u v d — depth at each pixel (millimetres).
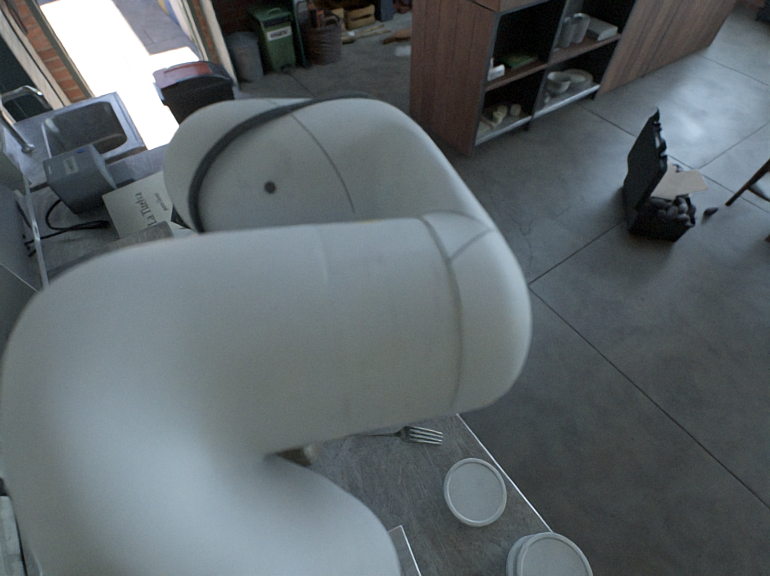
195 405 104
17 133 1111
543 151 2528
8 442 87
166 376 100
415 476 601
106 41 3565
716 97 2921
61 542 81
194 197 176
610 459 1451
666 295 1875
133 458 91
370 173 197
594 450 1470
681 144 2575
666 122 2724
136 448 92
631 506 1360
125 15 3920
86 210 937
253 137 181
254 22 2885
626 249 2044
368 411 127
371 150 195
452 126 2429
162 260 115
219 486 105
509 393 1602
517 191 2305
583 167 2434
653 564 1261
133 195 897
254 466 127
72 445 86
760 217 2179
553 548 454
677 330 1764
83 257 715
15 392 90
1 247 606
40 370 92
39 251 659
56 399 89
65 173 874
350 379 118
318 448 622
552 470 1431
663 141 1739
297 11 3138
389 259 127
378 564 137
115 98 1321
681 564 1259
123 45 3507
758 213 2197
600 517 1341
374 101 211
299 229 137
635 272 1957
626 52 2689
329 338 114
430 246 134
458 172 2407
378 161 196
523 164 2451
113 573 82
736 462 1438
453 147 2554
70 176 870
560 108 2803
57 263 849
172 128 2715
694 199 2265
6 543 448
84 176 883
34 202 966
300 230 135
